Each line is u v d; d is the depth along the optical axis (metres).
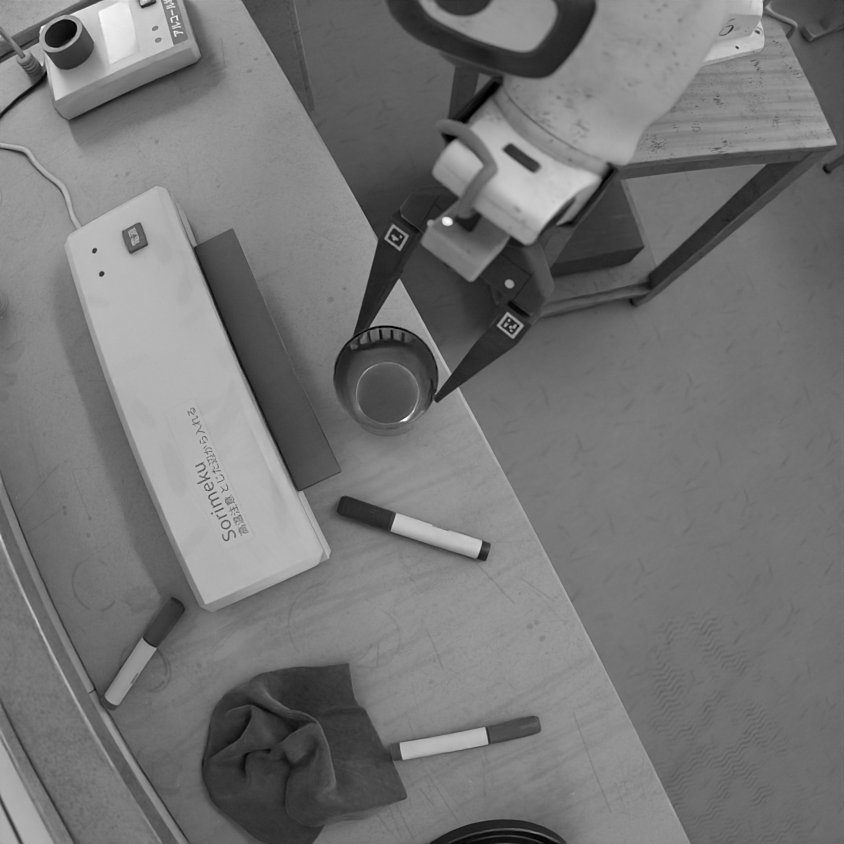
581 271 1.382
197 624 0.576
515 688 0.579
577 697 0.579
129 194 0.623
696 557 1.473
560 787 0.567
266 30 0.921
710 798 1.399
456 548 0.577
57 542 0.579
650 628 1.450
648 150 0.702
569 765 0.570
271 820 0.520
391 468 0.599
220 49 0.647
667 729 1.421
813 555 1.482
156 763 0.557
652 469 1.495
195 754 0.560
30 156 0.620
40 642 0.407
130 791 0.388
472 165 0.320
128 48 0.597
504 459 1.487
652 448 1.500
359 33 1.611
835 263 1.581
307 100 1.208
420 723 0.572
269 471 0.518
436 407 0.607
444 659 0.580
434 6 0.283
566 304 1.392
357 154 1.563
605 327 1.531
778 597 1.467
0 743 0.380
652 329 1.534
